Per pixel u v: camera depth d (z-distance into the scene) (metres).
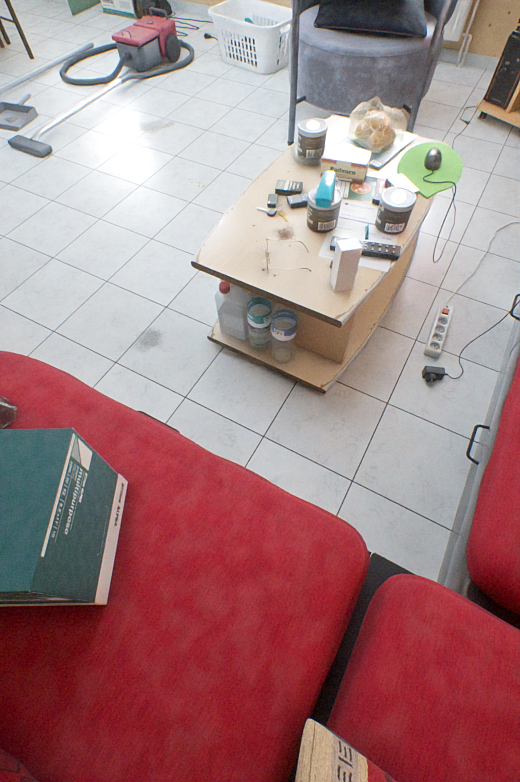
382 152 1.431
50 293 1.665
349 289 1.092
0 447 0.541
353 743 0.582
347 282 1.069
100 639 0.629
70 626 0.640
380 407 1.359
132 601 0.656
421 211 1.266
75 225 1.898
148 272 1.722
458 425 1.319
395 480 1.225
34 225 1.903
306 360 1.398
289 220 1.252
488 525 0.758
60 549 0.515
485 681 0.598
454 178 1.347
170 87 2.642
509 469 0.805
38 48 3.016
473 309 1.584
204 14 3.313
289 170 1.398
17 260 1.775
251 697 0.596
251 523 0.727
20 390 0.884
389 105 2.037
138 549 0.698
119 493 0.719
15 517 0.491
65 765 0.552
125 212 1.945
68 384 0.915
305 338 1.381
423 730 0.571
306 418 1.341
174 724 0.572
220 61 2.845
